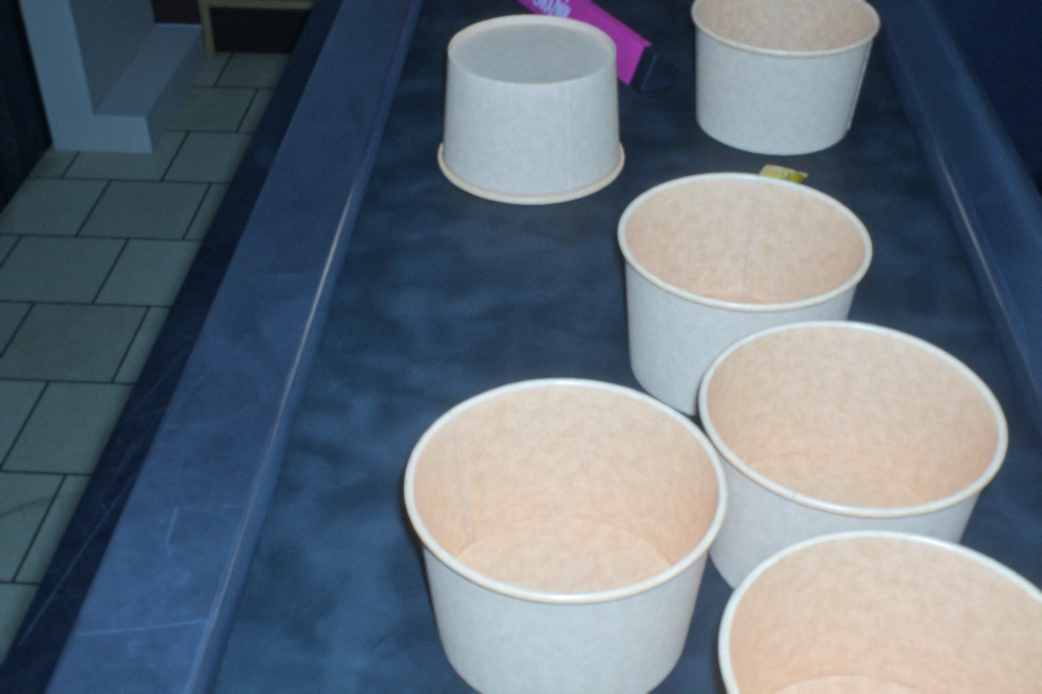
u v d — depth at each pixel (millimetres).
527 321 866
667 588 570
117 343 2215
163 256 2433
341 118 1058
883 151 1056
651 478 672
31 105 2668
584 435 679
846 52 1002
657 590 565
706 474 625
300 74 1158
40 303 2309
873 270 916
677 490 657
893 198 996
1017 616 559
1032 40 1789
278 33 3090
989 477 607
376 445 765
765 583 566
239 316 835
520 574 673
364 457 757
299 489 735
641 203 811
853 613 602
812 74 1003
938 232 957
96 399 2094
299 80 1148
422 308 878
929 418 701
